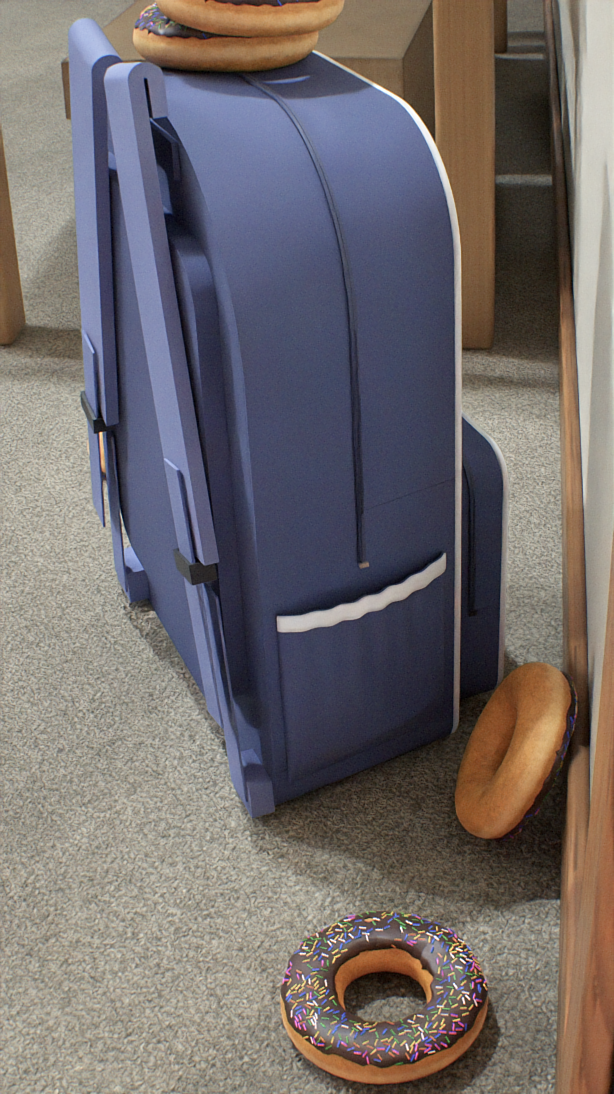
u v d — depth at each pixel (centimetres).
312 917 83.1
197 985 79.2
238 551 82.5
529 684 84.1
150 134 73.2
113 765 94.4
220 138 74.2
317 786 90.0
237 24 76.6
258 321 73.1
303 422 76.7
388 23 143.1
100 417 97.3
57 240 167.8
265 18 76.5
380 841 88.0
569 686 84.9
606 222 80.0
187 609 92.2
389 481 81.5
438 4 122.2
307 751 86.5
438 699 90.7
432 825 88.9
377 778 92.5
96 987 79.2
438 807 90.1
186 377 77.6
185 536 81.9
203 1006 77.9
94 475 102.8
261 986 79.0
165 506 90.9
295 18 77.1
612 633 43.3
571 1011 53.8
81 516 118.9
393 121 76.6
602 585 78.2
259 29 77.0
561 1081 57.0
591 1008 48.0
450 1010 73.0
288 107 76.1
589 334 100.4
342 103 77.4
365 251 74.6
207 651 83.8
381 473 81.0
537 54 226.2
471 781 87.1
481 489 87.6
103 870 86.7
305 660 82.9
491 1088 72.5
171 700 99.6
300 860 86.9
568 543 100.5
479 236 133.4
